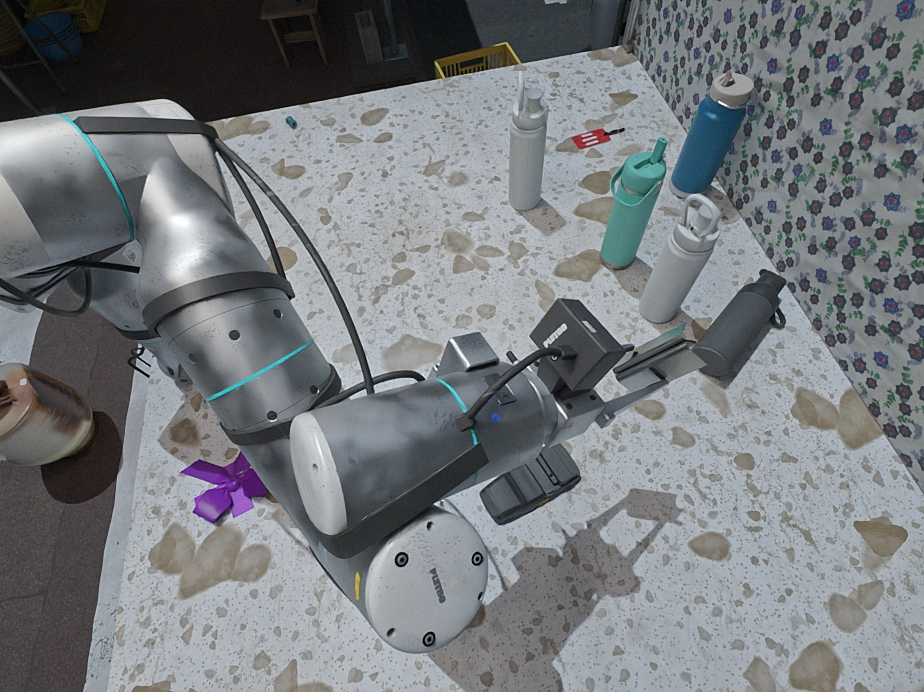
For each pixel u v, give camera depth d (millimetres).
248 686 698
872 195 743
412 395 367
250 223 1144
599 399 450
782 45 853
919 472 761
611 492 795
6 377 1473
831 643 677
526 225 1085
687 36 1111
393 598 328
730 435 827
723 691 659
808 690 654
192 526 813
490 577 746
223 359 374
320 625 730
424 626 339
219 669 711
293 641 722
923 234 680
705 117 929
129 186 364
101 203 354
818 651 674
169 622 745
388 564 329
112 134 357
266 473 405
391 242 1087
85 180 343
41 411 1468
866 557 726
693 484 793
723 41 998
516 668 687
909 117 666
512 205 1106
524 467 799
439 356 938
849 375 856
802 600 704
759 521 759
